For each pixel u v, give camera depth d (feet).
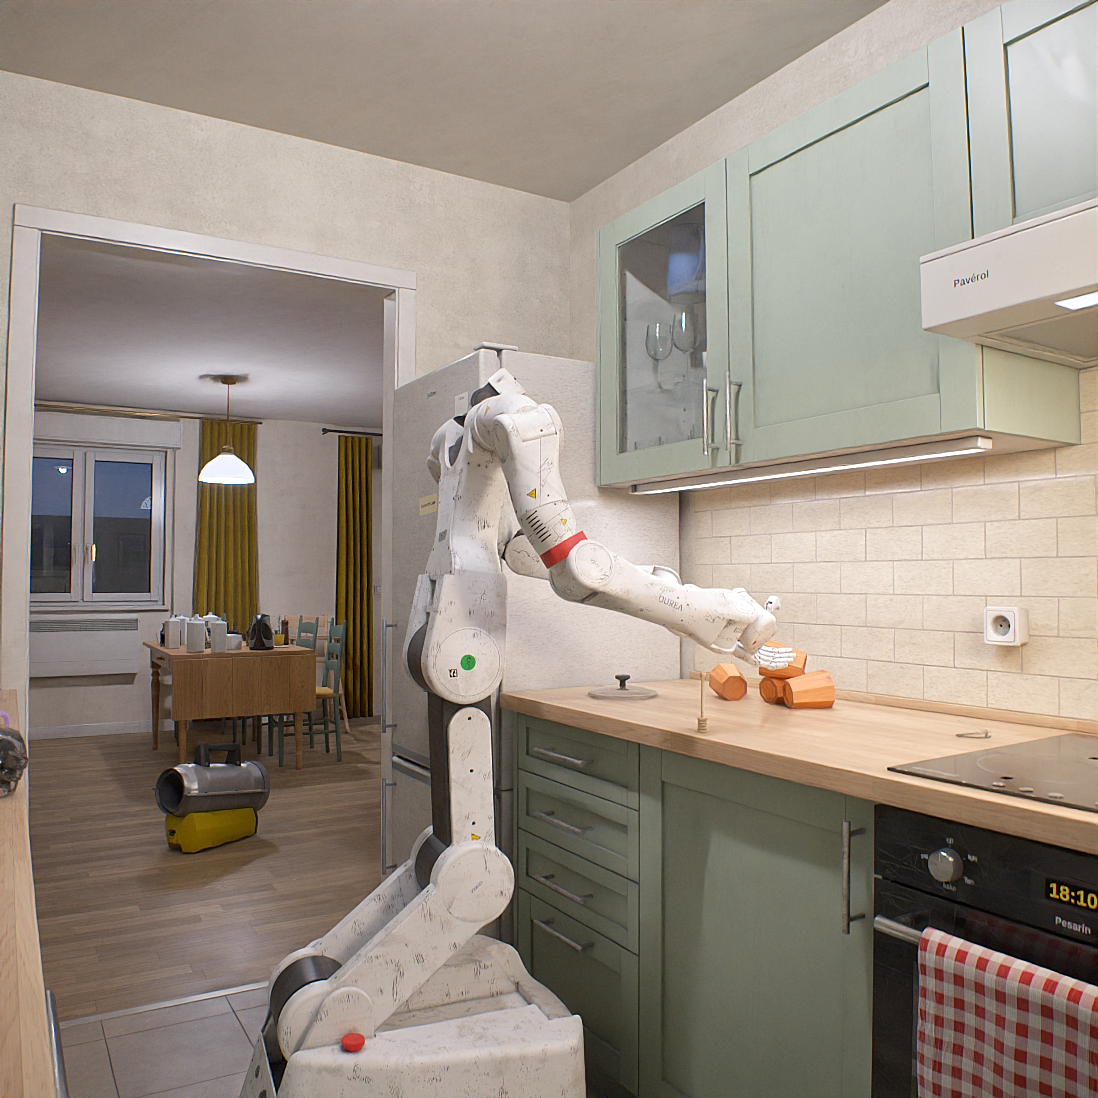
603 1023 6.356
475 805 5.656
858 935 4.453
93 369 18.650
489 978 6.250
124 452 22.976
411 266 9.422
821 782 4.520
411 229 9.434
